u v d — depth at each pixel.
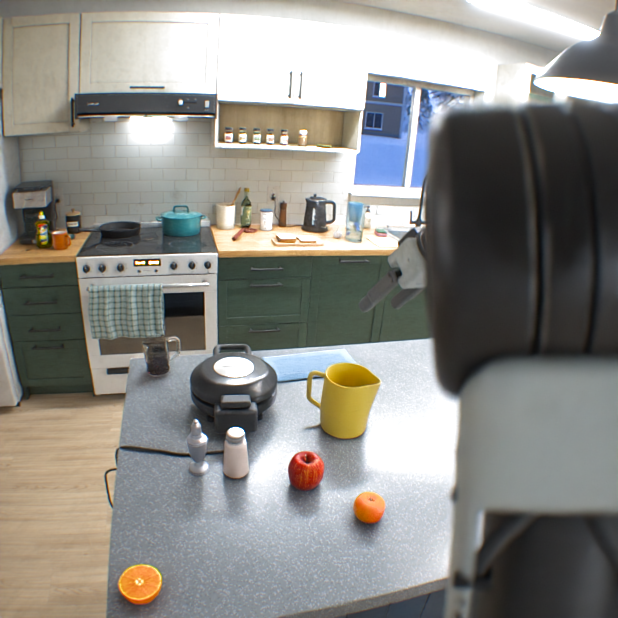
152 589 0.656
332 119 2.998
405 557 0.791
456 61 3.062
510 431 0.117
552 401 0.114
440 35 2.957
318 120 2.977
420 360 1.507
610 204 0.102
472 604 0.120
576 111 0.117
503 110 0.125
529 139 0.118
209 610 0.664
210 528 0.826
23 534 1.683
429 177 0.124
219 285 2.614
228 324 2.723
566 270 0.107
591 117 0.113
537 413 0.115
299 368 1.390
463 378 0.132
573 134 0.111
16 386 2.445
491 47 3.079
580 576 0.116
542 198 0.109
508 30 2.858
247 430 1.074
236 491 0.924
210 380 1.100
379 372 1.419
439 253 0.118
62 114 2.282
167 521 0.830
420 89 3.217
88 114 2.471
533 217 0.109
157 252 2.424
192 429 0.924
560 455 0.112
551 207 0.107
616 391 0.108
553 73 0.912
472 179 0.115
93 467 2.135
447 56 3.031
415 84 3.182
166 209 2.953
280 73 2.518
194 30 2.300
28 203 2.350
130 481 0.916
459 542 0.125
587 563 0.116
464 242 0.114
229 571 0.740
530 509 0.114
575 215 0.105
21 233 2.636
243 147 2.645
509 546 0.133
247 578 0.731
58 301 2.392
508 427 0.117
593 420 0.110
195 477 0.950
